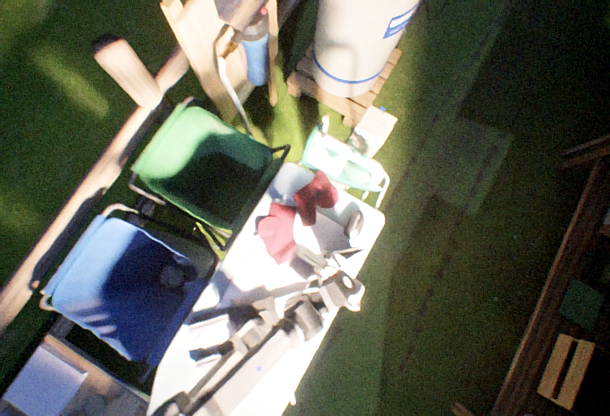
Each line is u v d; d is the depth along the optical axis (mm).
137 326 984
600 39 1935
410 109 1829
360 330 1586
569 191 1741
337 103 1696
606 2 1977
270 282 774
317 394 1526
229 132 1015
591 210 1455
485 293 1628
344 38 1265
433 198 1725
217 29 872
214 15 826
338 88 1620
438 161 1768
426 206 1716
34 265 894
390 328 1590
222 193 1515
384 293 1623
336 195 814
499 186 1734
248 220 808
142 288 1266
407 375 1547
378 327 1590
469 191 1728
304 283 774
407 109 1828
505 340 1584
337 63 1432
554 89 1864
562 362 1263
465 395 1532
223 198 1511
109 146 963
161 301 1263
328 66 1493
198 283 842
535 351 1332
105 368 858
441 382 1543
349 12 1132
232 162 1400
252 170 1328
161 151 953
